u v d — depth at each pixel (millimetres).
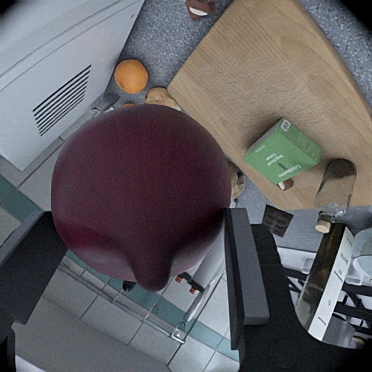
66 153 68
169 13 268
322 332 313
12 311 60
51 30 164
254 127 315
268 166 321
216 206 69
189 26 269
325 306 320
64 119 402
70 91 315
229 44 238
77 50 232
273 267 55
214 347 664
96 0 178
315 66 202
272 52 217
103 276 524
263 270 54
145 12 286
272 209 490
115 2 211
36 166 472
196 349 633
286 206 418
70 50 219
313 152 267
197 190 63
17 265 64
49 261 79
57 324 391
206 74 291
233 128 342
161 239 54
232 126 340
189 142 66
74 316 484
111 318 524
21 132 280
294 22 181
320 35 180
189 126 70
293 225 496
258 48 223
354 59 189
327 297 325
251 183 467
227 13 211
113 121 66
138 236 54
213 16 241
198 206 63
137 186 58
